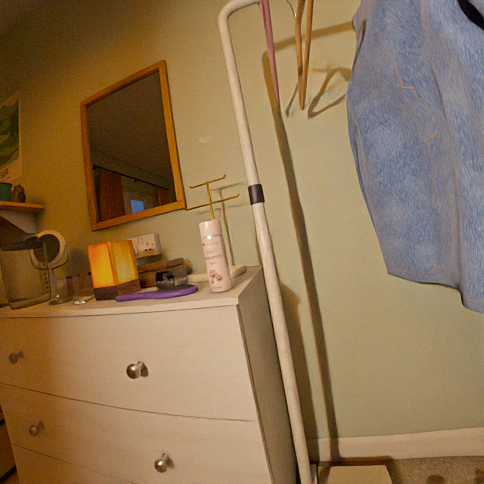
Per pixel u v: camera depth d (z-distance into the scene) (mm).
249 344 392
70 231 914
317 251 663
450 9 195
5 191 898
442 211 349
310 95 658
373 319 625
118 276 515
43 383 502
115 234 848
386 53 354
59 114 933
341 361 649
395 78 366
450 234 334
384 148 451
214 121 737
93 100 856
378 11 321
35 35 1003
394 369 610
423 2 219
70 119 913
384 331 617
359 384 635
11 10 985
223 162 731
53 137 943
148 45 804
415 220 412
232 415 368
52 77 953
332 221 651
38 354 501
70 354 467
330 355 657
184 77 764
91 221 855
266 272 414
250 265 715
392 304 612
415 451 578
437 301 580
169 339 396
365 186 542
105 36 864
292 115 673
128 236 832
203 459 386
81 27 906
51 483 521
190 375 387
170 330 395
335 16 630
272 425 442
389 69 367
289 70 672
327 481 496
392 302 612
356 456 623
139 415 421
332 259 653
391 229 474
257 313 506
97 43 876
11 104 1046
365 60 421
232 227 727
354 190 634
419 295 593
